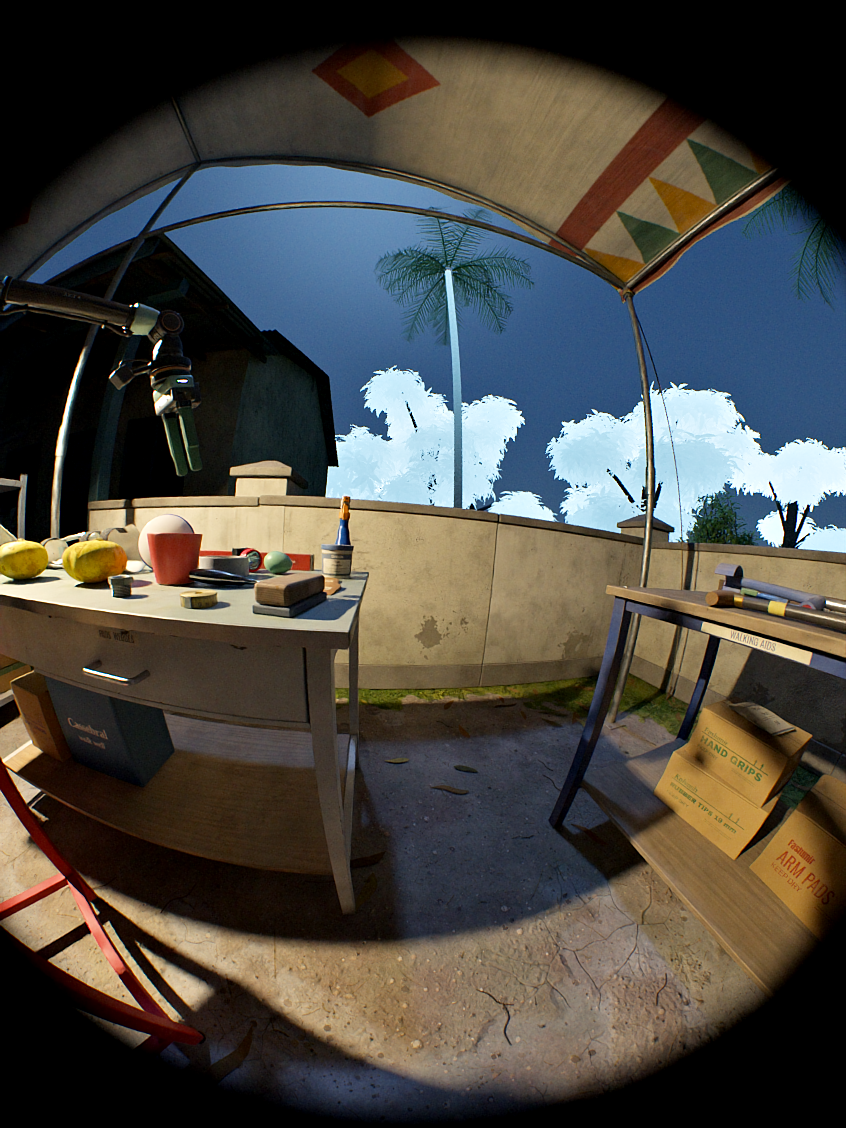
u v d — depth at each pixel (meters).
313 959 0.266
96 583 0.339
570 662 1.746
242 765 0.648
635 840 0.401
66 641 0.235
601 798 0.555
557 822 0.651
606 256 0.802
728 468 6.822
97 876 0.225
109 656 0.253
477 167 0.536
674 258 0.571
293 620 0.293
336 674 1.494
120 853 0.322
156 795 0.442
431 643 1.562
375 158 0.542
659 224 0.467
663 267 0.660
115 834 0.363
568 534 1.616
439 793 0.829
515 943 0.320
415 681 1.575
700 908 0.182
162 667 0.270
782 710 0.686
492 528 1.527
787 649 0.208
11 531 2.017
